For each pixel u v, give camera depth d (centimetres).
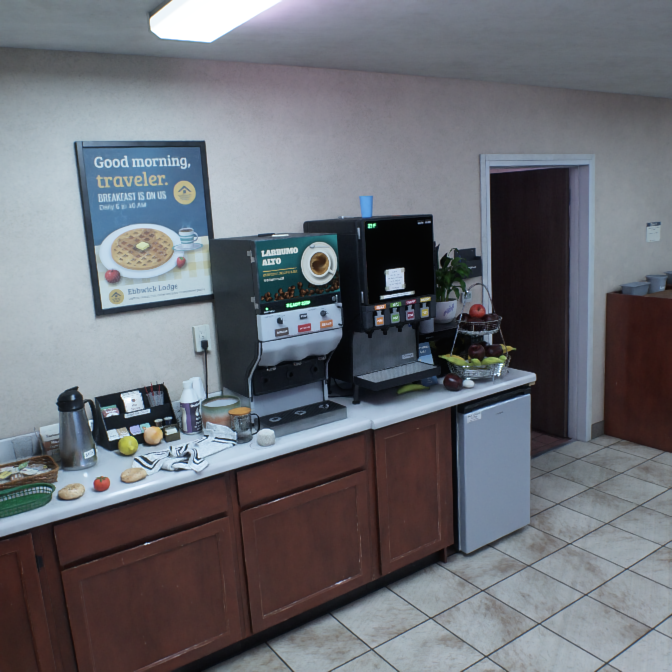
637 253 494.5
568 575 317.0
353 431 281.6
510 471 346.5
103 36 237.8
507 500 348.2
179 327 295.2
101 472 244.7
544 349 497.3
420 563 330.9
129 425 276.8
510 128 399.3
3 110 244.1
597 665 254.3
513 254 507.7
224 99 293.4
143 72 271.7
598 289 471.5
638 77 394.0
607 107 451.6
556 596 301.0
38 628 218.4
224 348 294.0
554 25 260.9
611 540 346.1
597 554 333.7
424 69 337.5
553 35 277.8
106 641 233.5
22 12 203.2
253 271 258.5
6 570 211.0
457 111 373.1
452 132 373.0
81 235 266.2
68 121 257.7
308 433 274.1
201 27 206.7
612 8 239.6
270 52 280.6
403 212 360.0
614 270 480.0
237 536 260.7
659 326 447.3
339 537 288.9
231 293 278.7
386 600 306.8
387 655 268.8
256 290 258.9
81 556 223.9
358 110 334.9
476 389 321.9
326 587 288.4
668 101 493.9
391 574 320.3
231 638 262.8
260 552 266.4
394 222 291.2
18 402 260.5
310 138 321.1
